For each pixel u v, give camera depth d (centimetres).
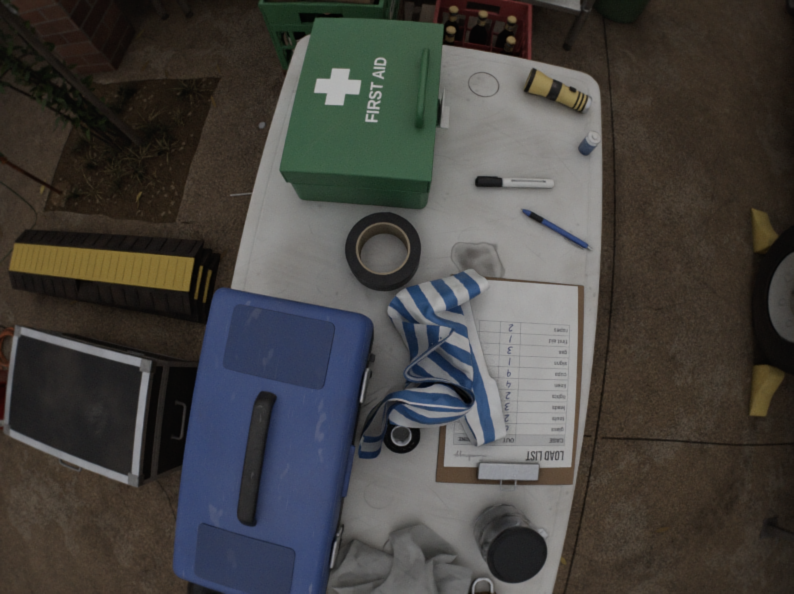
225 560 46.6
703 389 140.8
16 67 88.0
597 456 137.4
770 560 129.3
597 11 165.7
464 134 74.4
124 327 142.5
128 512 132.3
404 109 62.0
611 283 146.4
